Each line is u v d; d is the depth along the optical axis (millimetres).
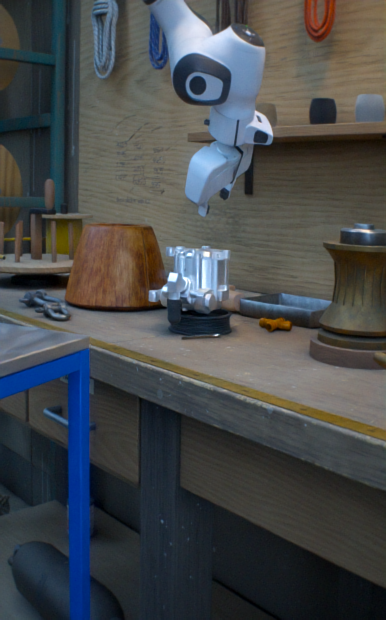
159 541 1129
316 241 1722
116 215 2354
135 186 2266
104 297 1508
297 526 916
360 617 1539
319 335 1142
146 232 1567
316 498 890
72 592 1081
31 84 2794
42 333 1056
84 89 2465
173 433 1087
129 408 1171
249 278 1902
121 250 1524
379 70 1558
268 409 878
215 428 1028
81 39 2465
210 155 1395
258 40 1299
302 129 1572
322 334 1132
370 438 766
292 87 1752
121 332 1299
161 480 1116
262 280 1866
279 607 1906
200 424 1053
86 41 2441
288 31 1751
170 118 2117
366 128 1443
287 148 1776
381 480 755
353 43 1606
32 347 961
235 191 1925
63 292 1773
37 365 949
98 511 2472
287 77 1763
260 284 1872
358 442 776
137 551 2203
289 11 1745
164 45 2033
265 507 959
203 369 1047
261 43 1301
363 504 834
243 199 1903
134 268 1526
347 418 828
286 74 1765
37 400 1413
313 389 955
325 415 837
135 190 2267
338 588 1583
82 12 2452
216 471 1031
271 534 1916
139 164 2244
